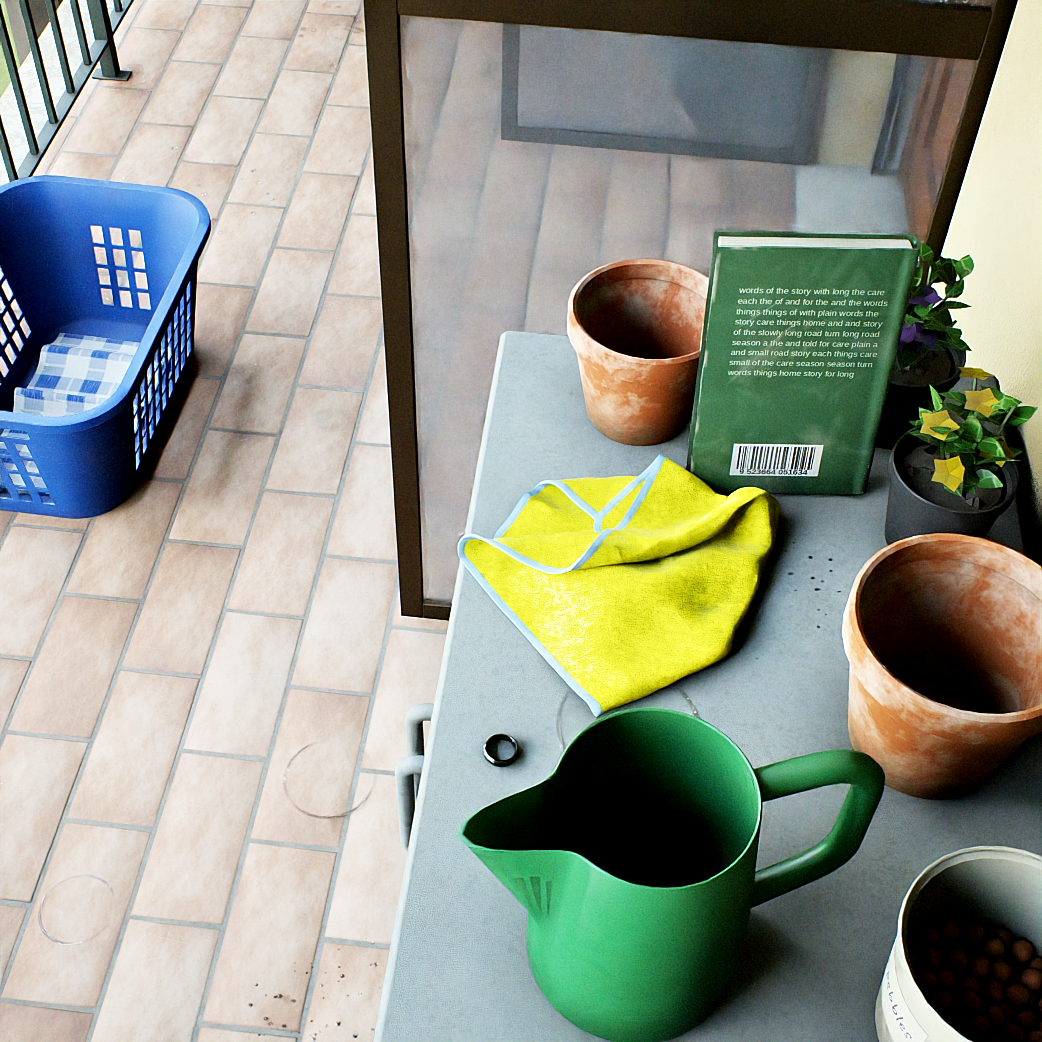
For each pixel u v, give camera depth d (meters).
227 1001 1.747
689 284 1.118
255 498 2.303
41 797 1.929
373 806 1.932
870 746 0.910
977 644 0.943
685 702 0.969
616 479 1.088
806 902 0.873
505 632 1.005
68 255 2.494
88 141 2.957
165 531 2.251
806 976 0.841
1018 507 1.102
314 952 1.792
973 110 1.418
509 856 0.706
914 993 0.739
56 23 2.788
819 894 0.876
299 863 1.873
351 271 2.693
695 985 0.763
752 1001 0.830
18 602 2.150
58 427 2.024
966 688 0.964
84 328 2.561
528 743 0.944
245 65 3.166
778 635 1.009
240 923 1.815
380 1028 0.817
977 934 0.814
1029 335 1.178
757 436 1.061
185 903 1.831
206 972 1.771
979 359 1.331
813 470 1.082
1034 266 1.183
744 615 1.007
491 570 1.040
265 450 2.375
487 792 0.919
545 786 0.732
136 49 3.199
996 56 1.373
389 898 1.843
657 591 0.999
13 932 1.800
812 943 0.855
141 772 1.959
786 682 0.982
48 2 2.755
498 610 1.018
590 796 0.827
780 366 1.022
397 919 0.864
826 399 1.041
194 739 1.996
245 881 1.854
